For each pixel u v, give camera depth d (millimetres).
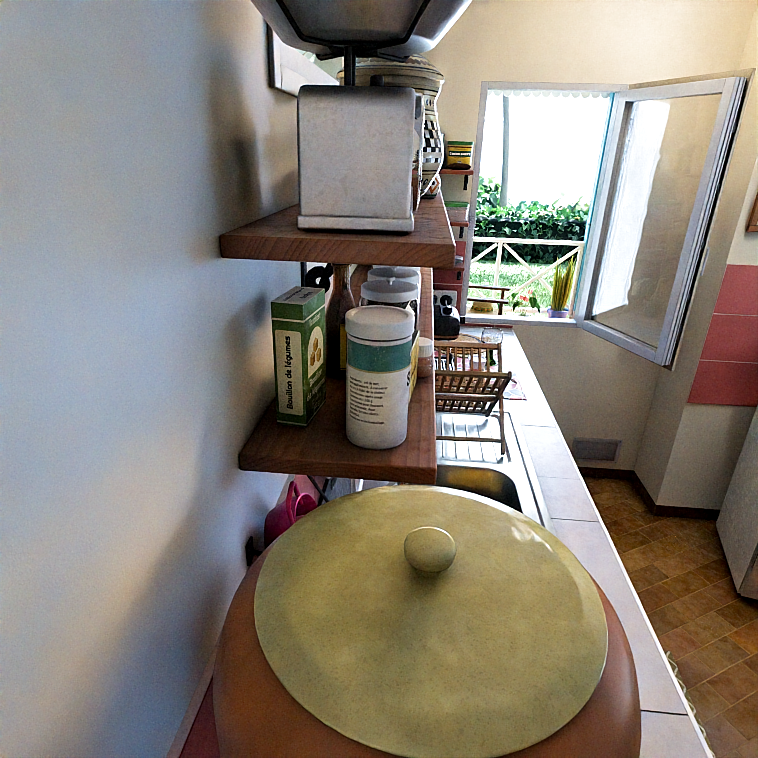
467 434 1816
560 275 5919
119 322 310
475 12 2424
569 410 3162
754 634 2260
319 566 368
